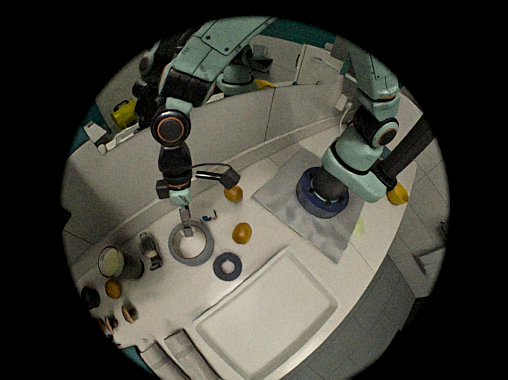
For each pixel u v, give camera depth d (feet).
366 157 0.871
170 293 1.089
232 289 1.172
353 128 0.903
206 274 1.201
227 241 1.344
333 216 1.482
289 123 1.617
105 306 0.900
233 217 1.447
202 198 1.500
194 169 1.267
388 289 3.969
